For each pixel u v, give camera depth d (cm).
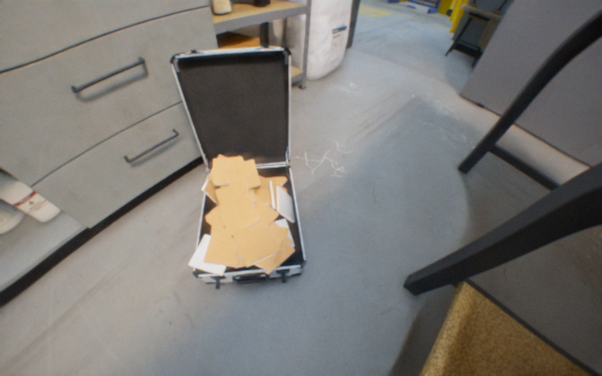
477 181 90.2
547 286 59.2
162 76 54.3
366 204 81.4
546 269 63.0
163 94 57.6
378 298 60.4
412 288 59.0
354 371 49.1
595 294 56.9
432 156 99.8
